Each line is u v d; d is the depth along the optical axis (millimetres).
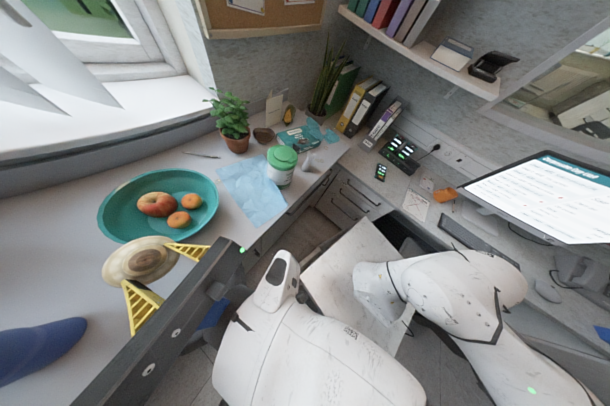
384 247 736
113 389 113
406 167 1143
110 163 521
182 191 546
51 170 458
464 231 1004
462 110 994
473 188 1007
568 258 1055
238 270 228
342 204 1324
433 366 1286
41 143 415
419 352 1301
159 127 535
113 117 491
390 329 578
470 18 826
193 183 544
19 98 413
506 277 332
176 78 641
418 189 1125
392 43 786
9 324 367
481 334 284
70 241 432
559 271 1032
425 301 303
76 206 468
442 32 882
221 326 169
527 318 1117
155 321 133
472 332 287
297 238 1480
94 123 468
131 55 578
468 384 1303
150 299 220
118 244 446
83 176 502
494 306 298
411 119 1121
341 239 699
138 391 121
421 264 343
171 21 545
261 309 162
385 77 1104
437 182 1222
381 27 817
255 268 1272
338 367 126
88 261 420
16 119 430
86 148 480
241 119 582
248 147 722
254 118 828
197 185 546
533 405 274
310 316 165
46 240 427
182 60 637
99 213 409
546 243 1152
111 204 431
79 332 363
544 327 1061
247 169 662
